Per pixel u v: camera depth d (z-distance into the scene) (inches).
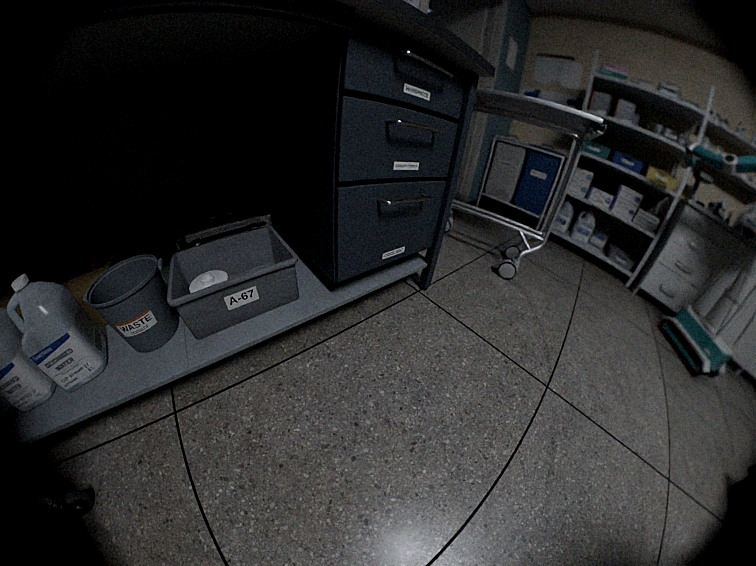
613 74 34.24
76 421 7.53
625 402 21.74
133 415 13.97
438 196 29.12
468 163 76.58
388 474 16.47
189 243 23.54
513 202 85.83
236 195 32.64
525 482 15.44
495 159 78.73
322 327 30.17
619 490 12.18
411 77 16.43
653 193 47.37
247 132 28.28
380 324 32.02
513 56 56.39
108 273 13.87
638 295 49.97
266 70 22.73
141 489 8.98
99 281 12.71
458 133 24.50
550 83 59.65
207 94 20.87
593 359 29.01
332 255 23.60
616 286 53.05
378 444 18.77
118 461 9.65
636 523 8.30
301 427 19.01
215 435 16.05
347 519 12.80
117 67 7.90
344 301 27.28
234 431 16.98
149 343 15.52
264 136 30.50
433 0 59.24
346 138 16.42
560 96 59.45
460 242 58.95
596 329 35.42
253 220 28.87
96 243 18.21
